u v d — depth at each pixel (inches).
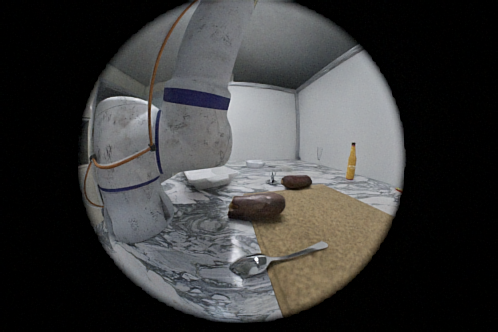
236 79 68.72
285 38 28.75
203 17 3.26
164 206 7.96
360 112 17.87
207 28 3.84
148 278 2.33
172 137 6.73
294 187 15.42
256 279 3.68
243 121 48.83
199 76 5.68
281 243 6.09
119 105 3.95
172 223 7.79
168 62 40.03
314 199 11.85
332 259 3.62
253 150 51.10
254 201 9.04
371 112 14.33
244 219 8.71
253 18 20.26
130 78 38.33
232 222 8.96
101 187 3.69
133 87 43.91
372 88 11.71
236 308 1.98
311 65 43.02
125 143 4.66
